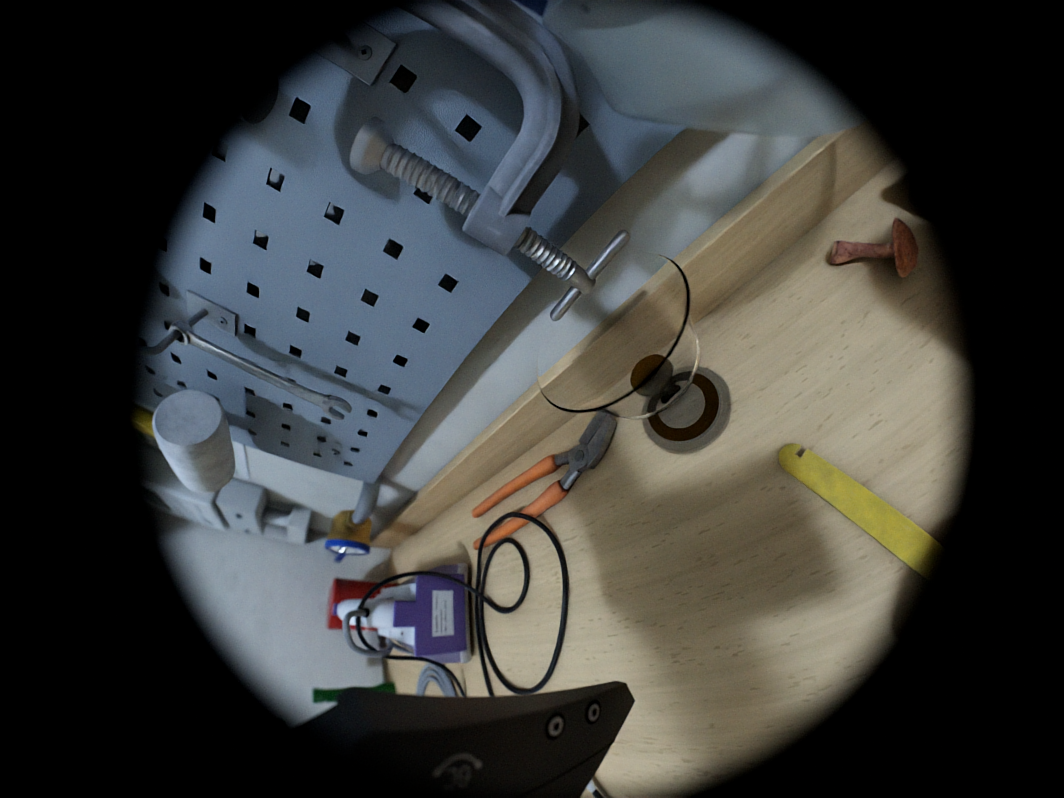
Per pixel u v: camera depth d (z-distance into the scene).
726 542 0.138
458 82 0.079
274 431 0.210
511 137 0.101
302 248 0.113
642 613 0.153
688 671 0.116
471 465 0.319
